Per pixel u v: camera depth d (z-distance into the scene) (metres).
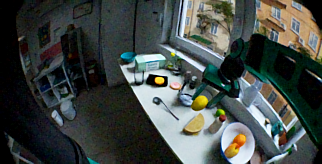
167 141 0.438
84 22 1.249
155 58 0.844
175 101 0.635
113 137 1.231
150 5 0.964
